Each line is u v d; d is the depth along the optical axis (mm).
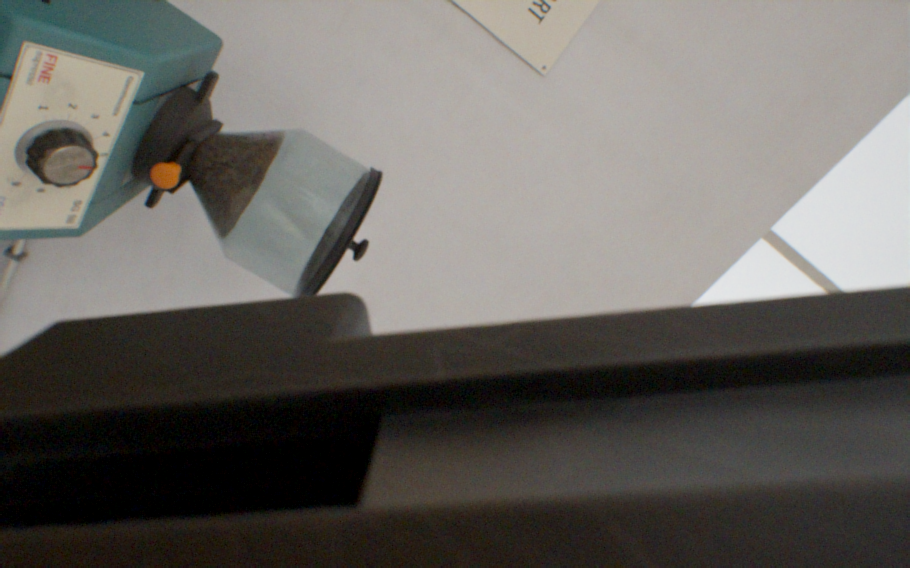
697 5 899
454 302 1145
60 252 1038
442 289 1128
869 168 1207
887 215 1267
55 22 471
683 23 911
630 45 922
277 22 873
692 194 1060
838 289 1339
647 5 894
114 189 657
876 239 1296
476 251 1091
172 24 667
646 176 1037
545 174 1023
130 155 642
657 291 1163
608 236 1093
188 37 666
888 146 1185
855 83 976
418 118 959
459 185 1023
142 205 1004
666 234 1099
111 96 546
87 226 641
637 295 1165
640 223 1084
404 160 993
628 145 1006
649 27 911
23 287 1068
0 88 467
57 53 480
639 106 973
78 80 511
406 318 1157
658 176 1038
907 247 1312
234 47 887
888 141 1180
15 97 480
